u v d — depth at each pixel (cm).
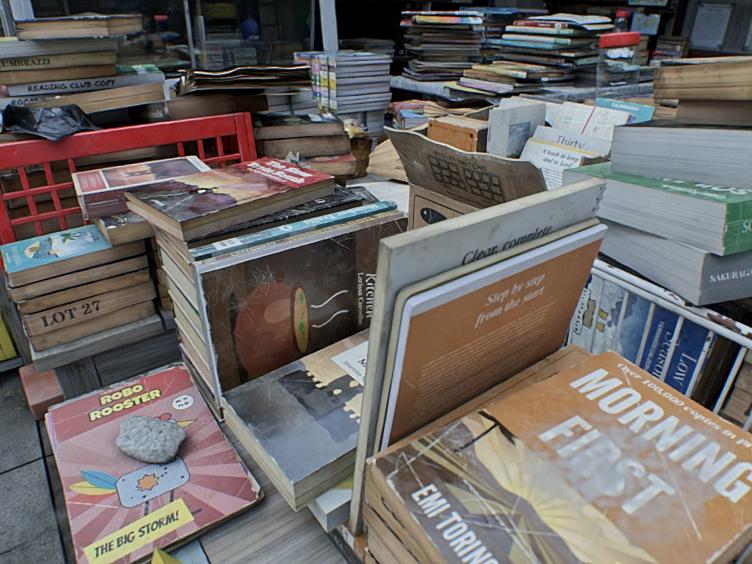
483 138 76.3
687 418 33.4
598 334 54.6
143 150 80.9
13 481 118.4
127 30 89.9
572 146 72.2
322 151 97.6
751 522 25.9
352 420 46.6
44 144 69.0
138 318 71.1
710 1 313.6
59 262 61.9
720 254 36.1
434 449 31.0
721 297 38.4
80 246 65.4
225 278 47.8
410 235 27.8
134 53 196.6
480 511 27.2
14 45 82.0
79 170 77.2
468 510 27.2
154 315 72.3
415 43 214.7
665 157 43.7
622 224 47.6
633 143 46.5
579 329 56.6
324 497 43.2
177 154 98.3
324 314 57.2
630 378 37.1
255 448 45.5
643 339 45.0
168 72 183.6
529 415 33.7
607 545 25.2
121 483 51.3
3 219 68.2
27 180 69.0
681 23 330.3
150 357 74.9
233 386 53.4
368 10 300.3
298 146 95.4
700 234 37.5
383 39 291.4
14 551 102.4
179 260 56.9
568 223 36.8
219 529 49.0
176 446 53.7
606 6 348.1
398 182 115.5
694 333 45.3
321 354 55.5
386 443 34.3
